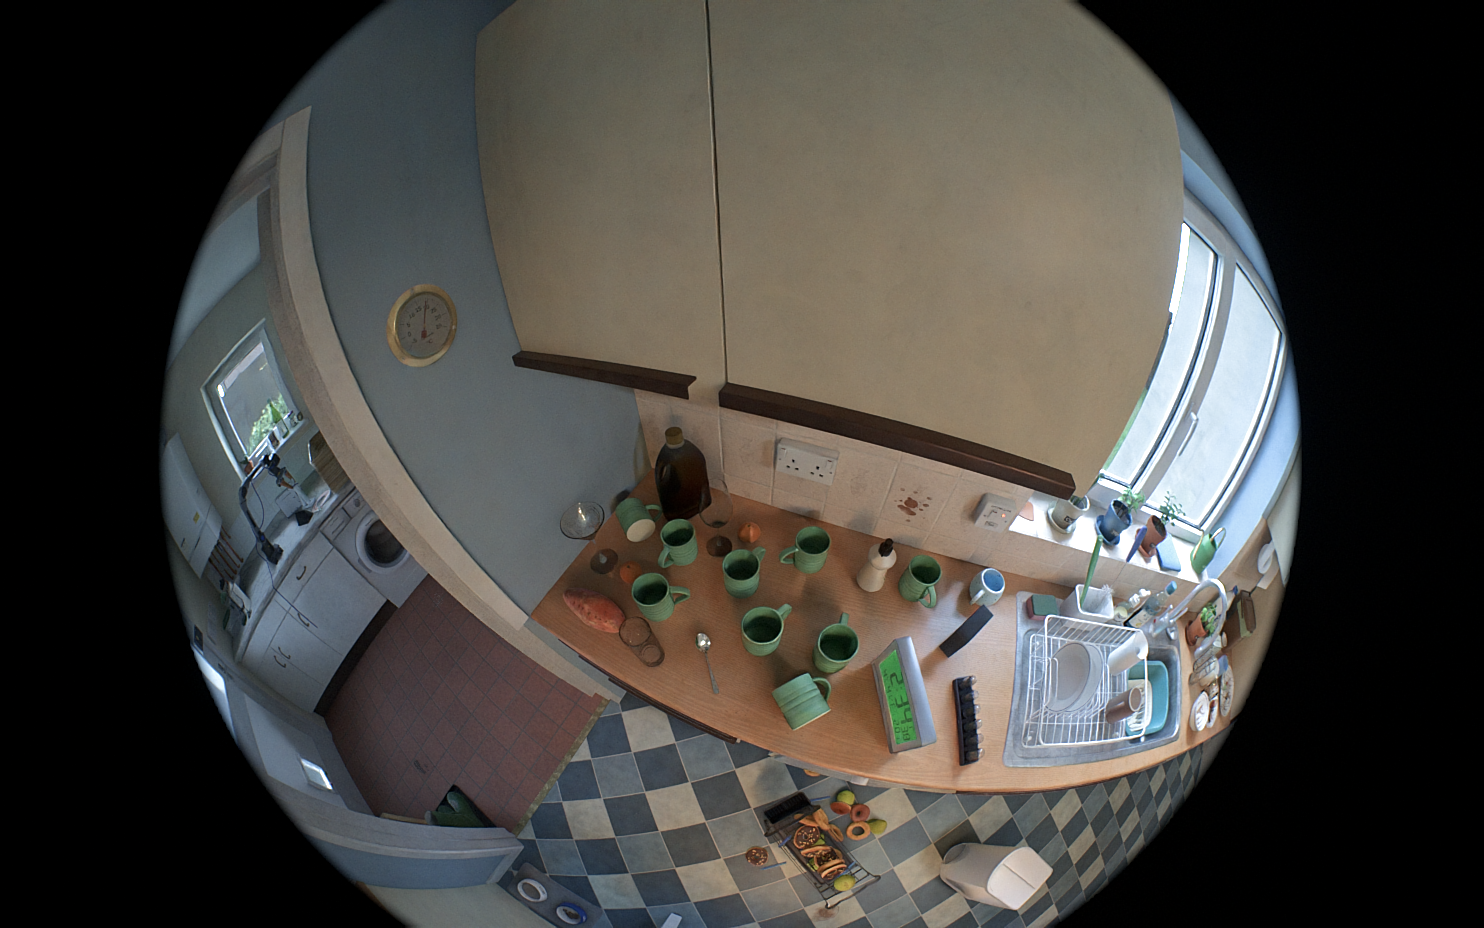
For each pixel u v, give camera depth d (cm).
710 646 72.9
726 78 20.8
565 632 74.5
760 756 114.3
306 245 14.9
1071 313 20.9
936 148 18.8
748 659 70.2
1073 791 53.1
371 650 125.5
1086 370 22.8
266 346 68.5
